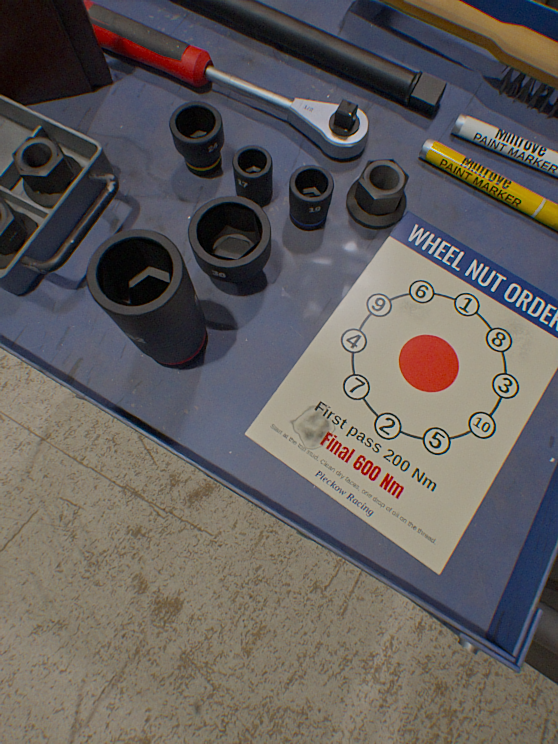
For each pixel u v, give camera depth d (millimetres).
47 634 1040
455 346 331
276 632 1045
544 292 344
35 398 1183
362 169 373
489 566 294
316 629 1048
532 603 258
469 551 297
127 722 996
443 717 1004
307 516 301
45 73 364
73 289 343
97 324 335
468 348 331
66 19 336
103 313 338
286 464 309
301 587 1071
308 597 1065
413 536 297
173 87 393
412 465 309
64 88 380
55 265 309
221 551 1090
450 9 369
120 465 1140
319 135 362
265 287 345
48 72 364
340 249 354
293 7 418
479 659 1035
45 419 1169
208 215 324
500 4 389
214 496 1123
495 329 335
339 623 1052
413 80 369
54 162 331
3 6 314
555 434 317
